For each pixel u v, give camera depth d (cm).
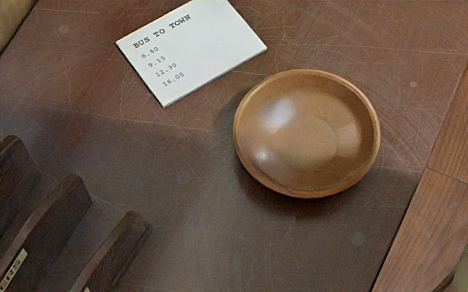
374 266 66.2
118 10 75.4
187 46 73.4
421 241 150.0
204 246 66.9
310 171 68.8
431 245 149.7
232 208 68.1
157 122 71.1
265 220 67.8
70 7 75.5
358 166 67.4
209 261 66.5
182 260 66.5
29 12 76.4
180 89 71.8
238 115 68.1
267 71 72.9
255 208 68.1
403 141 70.4
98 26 74.7
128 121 71.1
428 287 146.7
